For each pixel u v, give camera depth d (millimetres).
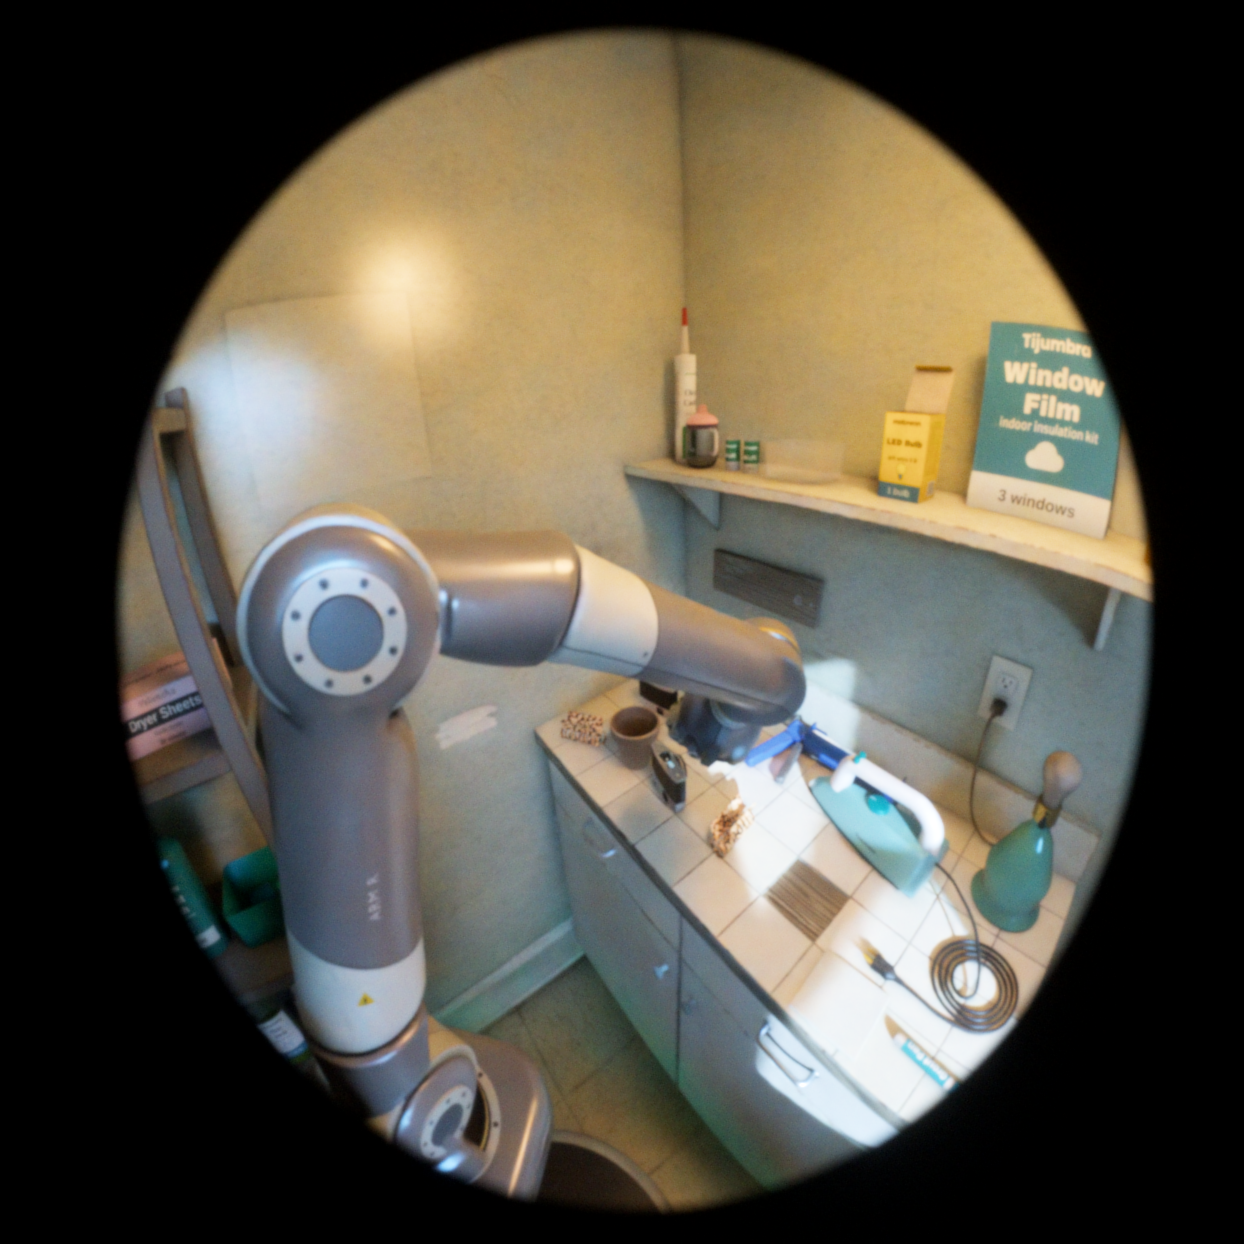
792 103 739
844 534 935
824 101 691
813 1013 584
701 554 1297
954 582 780
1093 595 601
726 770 1019
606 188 901
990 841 793
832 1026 565
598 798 968
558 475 1029
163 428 438
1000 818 779
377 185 658
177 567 440
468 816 1126
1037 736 715
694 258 1043
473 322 827
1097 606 599
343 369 718
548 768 1248
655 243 1011
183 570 446
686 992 899
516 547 287
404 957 287
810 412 924
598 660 334
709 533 1251
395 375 772
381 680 231
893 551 860
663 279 1052
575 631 306
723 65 810
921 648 861
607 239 938
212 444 626
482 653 276
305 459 721
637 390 1096
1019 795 743
